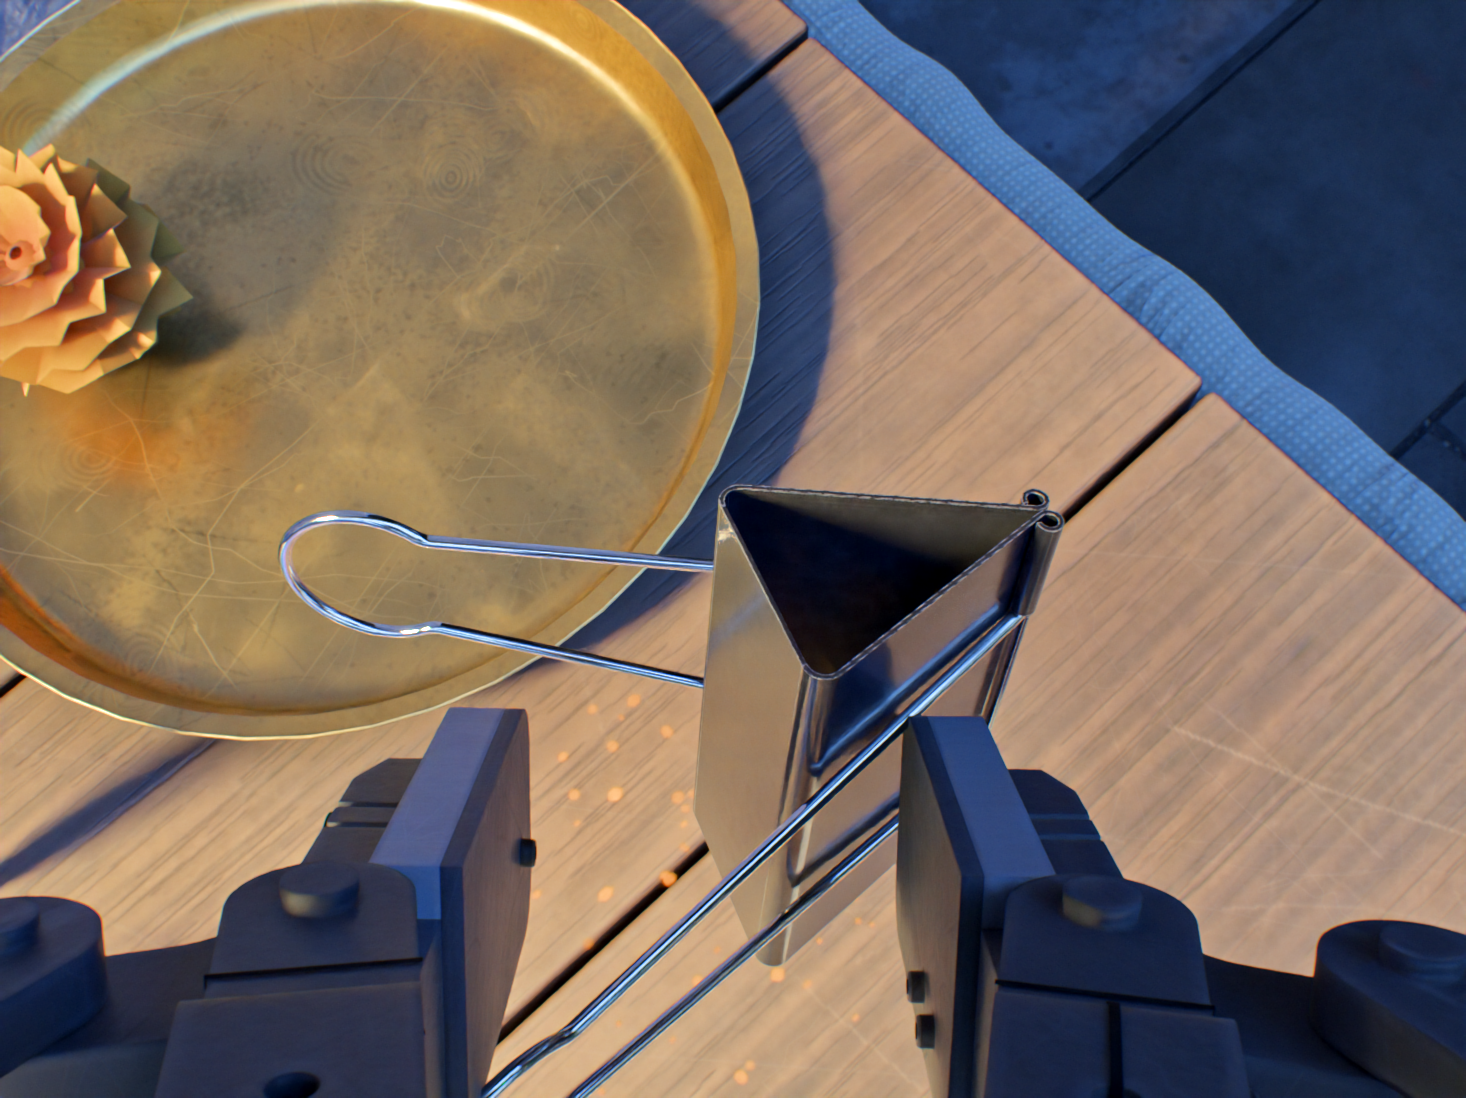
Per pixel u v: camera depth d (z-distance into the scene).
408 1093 0.072
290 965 0.094
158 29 0.349
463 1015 0.113
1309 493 0.309
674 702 0.303
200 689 0.307
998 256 0.328
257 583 0.314
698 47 0.347
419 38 0.350
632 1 0.351
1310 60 1.184
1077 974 0.095
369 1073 0.074
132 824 0.302
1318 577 0.304
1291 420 0.377
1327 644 0.300
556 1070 0.284
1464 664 0.298
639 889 0.293
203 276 0.335
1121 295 0.391
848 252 0.330
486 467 0.318
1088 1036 0.078
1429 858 0.288
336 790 0.302
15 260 0.298
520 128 0.341
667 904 0.292
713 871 0.294
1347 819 0.291
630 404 0.321
